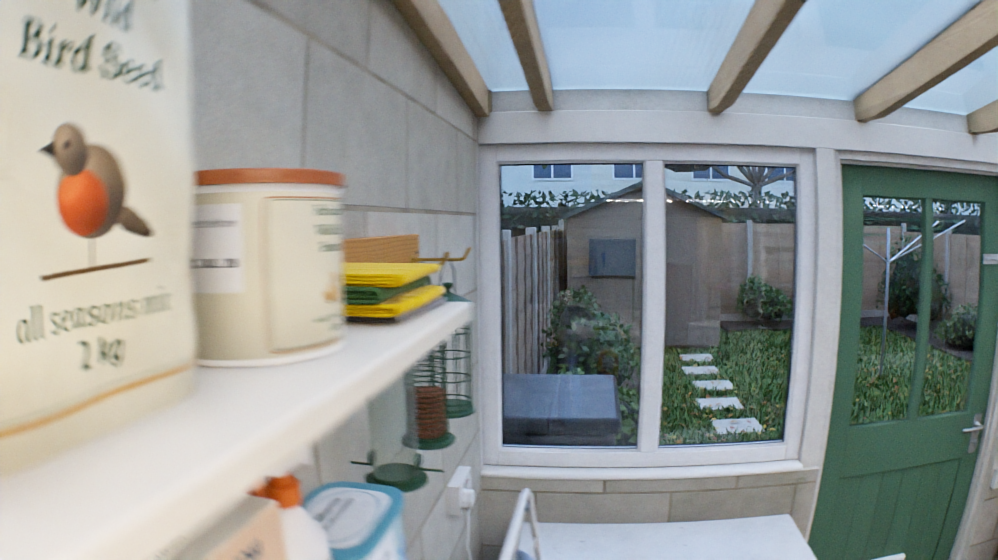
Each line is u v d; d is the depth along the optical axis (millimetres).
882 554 1860
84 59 191
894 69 1397
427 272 610
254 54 602
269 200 350
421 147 1285
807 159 1787
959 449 1784
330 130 822
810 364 1818
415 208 1248
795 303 1839
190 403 266
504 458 1988
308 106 748
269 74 640
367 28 940
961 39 1003
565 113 1867
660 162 1859
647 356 1902
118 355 219
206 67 513
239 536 321
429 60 1329
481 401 1979
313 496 633
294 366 357
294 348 365
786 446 1852
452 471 1548
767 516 1697
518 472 1933
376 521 583
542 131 1880
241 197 341
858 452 1857
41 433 165
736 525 1669
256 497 376
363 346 424
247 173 339
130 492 159
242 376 326
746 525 1659
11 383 149
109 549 129
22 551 105
